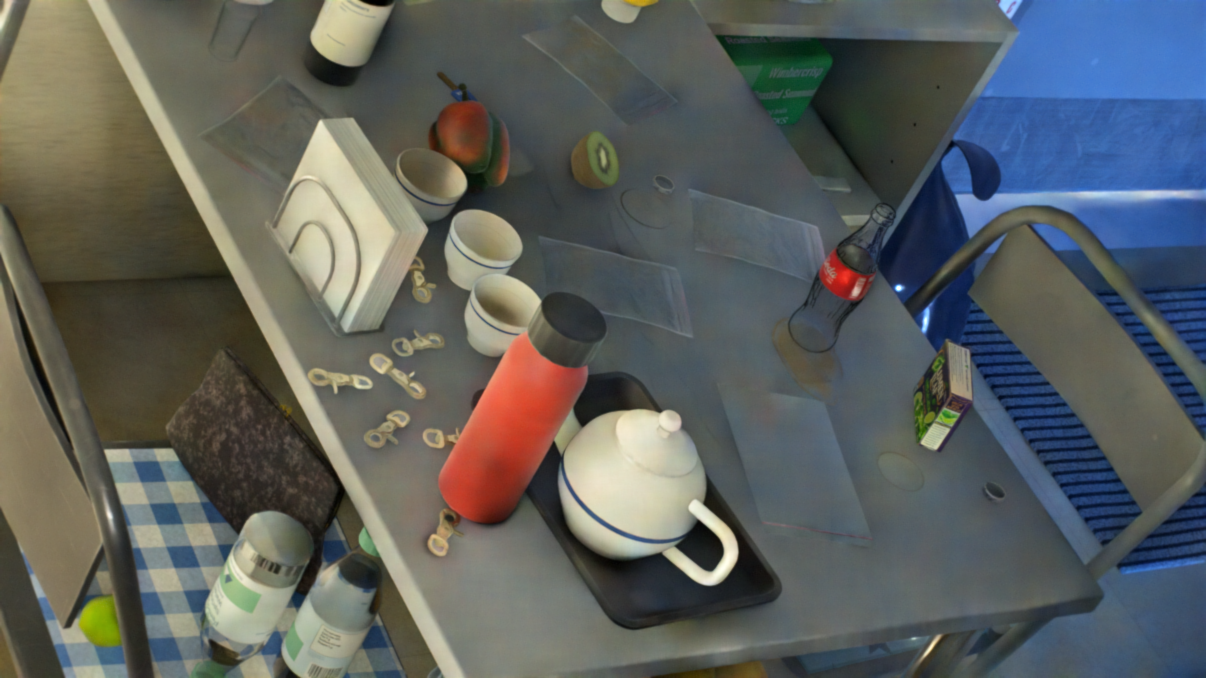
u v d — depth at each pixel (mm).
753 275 2910
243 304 3714
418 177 2751
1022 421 4255
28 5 3102
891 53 3734
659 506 2442
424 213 2702
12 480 2395
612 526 2446
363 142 2571
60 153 3428
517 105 2951
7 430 2399
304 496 2675
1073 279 3171
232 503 2731
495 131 2783
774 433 2735
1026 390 4320
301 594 2716
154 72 2733
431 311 2649
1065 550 2797
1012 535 2778
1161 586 4116
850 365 2868
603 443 2457
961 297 3994
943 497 2775
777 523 2639
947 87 3653
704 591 2524
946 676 2859
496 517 2466
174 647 2608
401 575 2398
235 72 2787
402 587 2398
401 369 2572
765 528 2627
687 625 2487
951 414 2790
